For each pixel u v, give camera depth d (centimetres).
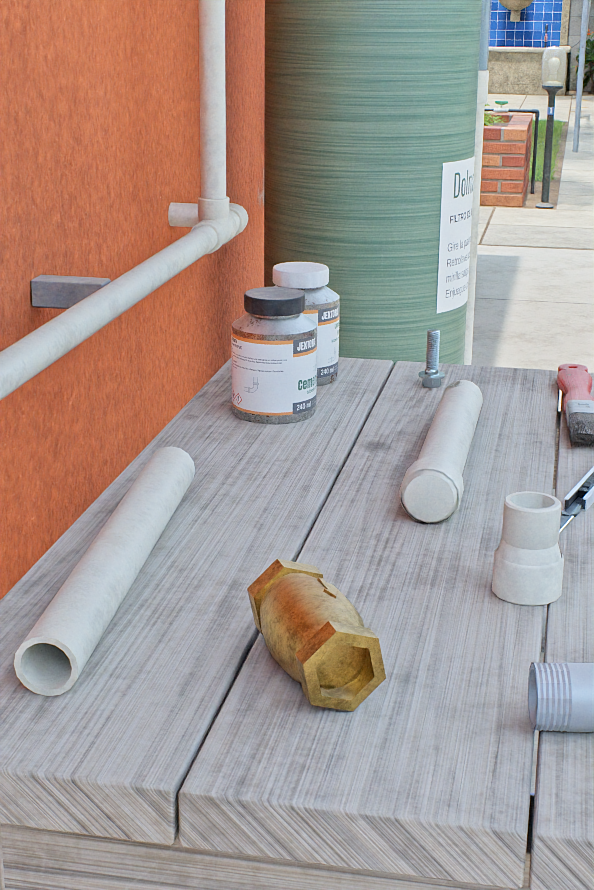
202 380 176.2
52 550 88.3
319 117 160.7
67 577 84.3
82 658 70.5
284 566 74.8
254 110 193.7
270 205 170.6
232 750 65.7
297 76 161.2
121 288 114.9
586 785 63.2
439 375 124.0
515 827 60.0
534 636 77.5
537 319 513.4
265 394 112.7
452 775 63.9
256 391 112.9
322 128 161.0
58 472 127.4
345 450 107.6
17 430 117.0
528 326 502.9
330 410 117.4
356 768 64.3
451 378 127.2
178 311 163.0
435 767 64.5
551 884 60.1
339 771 64.1
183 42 157.0
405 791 62.6
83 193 128.6
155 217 151.3
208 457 105.6
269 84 166.5
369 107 158.8
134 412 148.9
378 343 167.7
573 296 551.3
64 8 120.6
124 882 68.2
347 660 69.7
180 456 96.5
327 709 69.5
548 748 66.2
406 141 160.5
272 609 72.0
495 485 100.5
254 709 69.4
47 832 68.2
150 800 62.8
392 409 117.9
